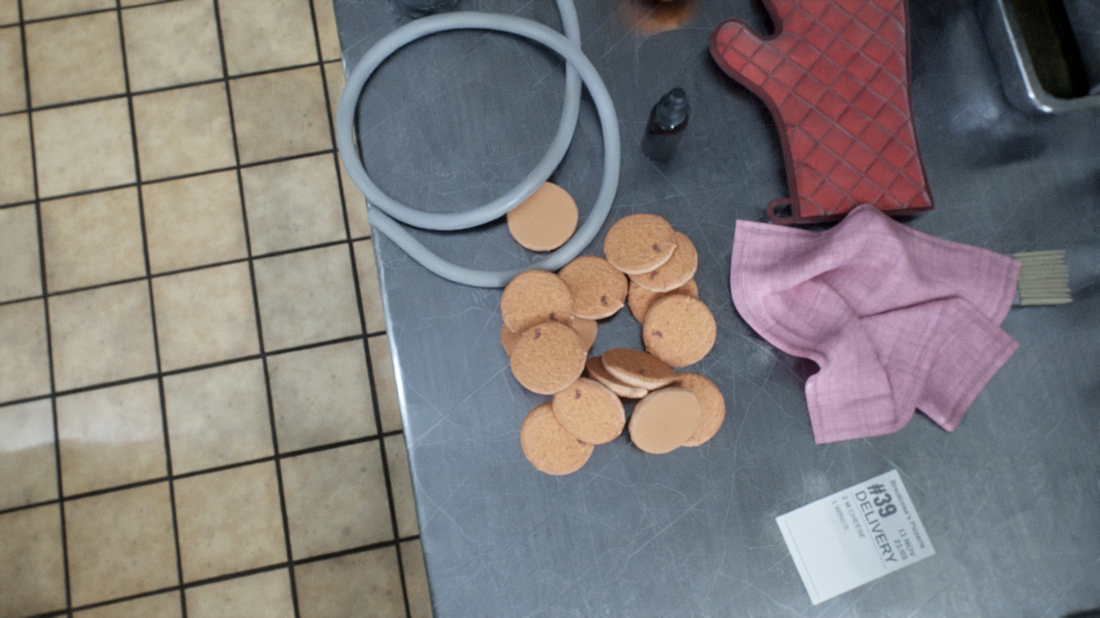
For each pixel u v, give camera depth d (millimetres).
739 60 704
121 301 1564
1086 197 711
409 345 671
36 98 1644
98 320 1555
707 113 719
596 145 711
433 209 695
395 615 1458
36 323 1551
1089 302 691
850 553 644
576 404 623
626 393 614
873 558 644
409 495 1502
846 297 671
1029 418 670
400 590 1467
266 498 1495
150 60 1667
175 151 1628
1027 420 670
